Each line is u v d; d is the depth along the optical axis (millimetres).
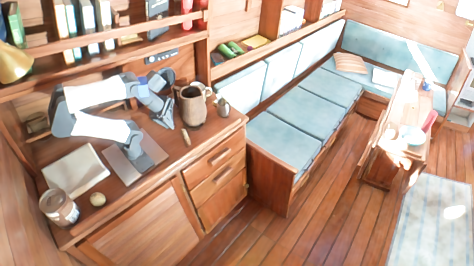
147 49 677
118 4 688
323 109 1811
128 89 486
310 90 2034
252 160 1056
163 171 516
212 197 783
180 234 576
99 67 490
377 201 1372
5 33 260
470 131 2394
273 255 817
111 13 607
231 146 884
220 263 671
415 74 1924
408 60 2714
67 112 299
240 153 967
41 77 307
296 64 2032
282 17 1775
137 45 687
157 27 716
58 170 305
